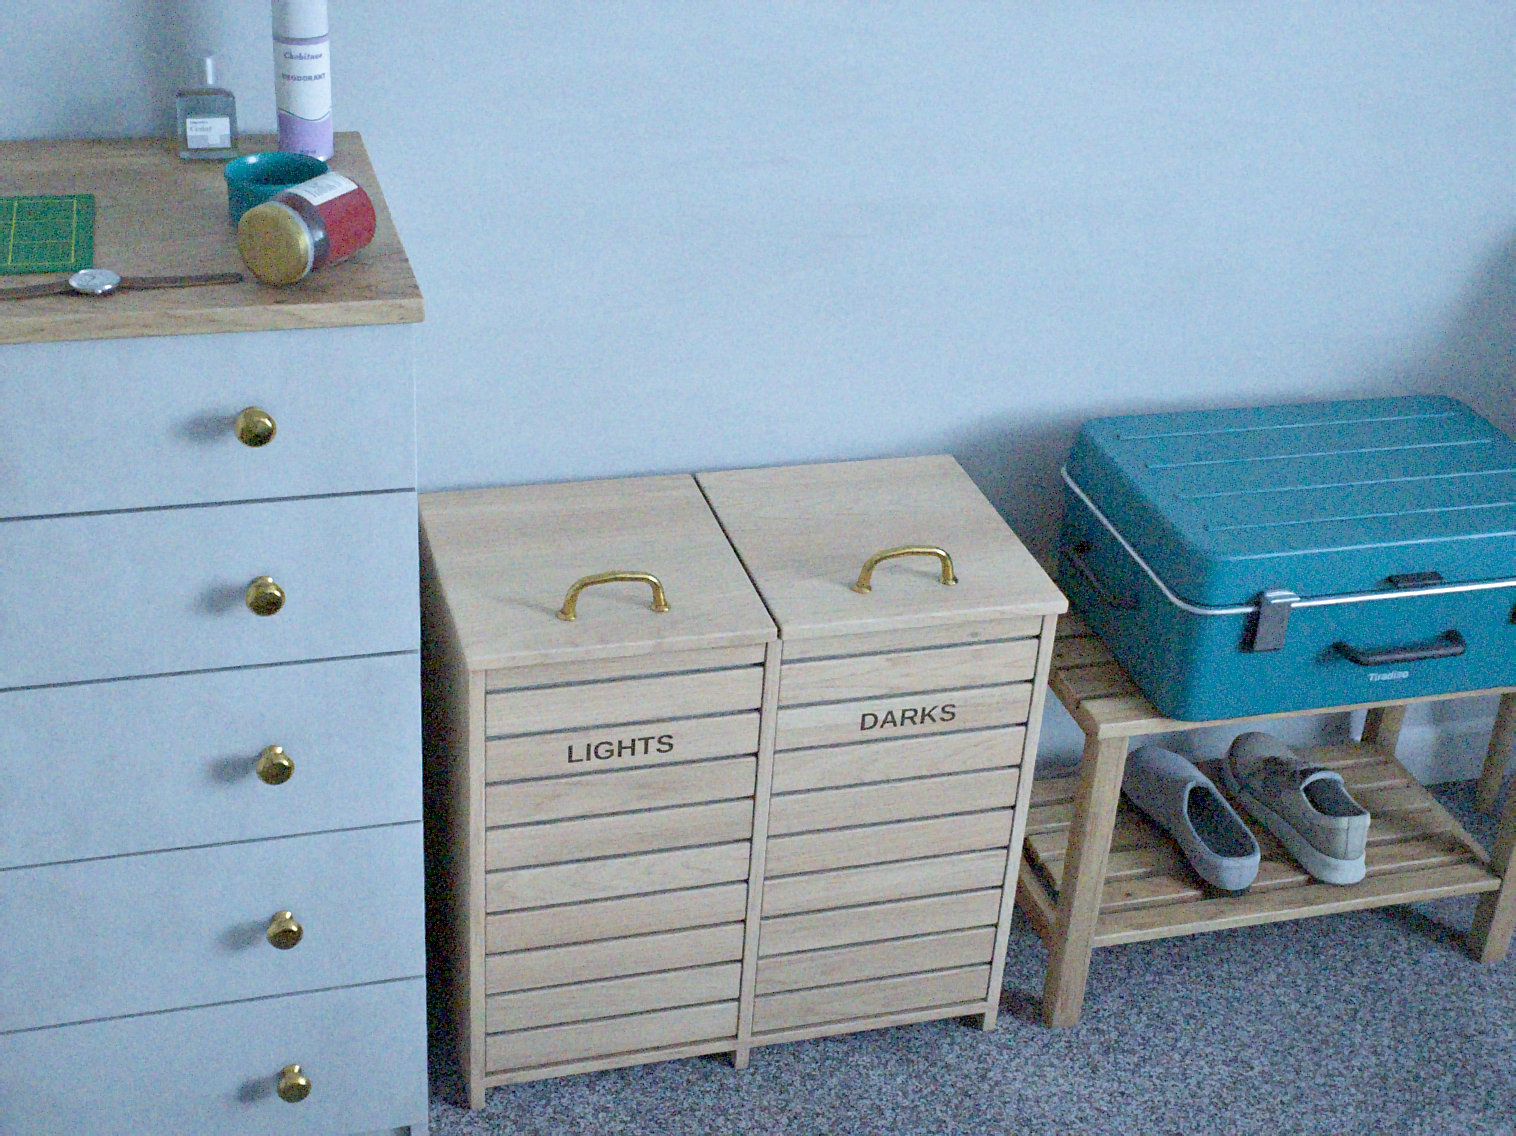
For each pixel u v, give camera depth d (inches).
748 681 85.05
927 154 91.77
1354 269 100.93
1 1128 81.18
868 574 86.17
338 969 81.96
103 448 68.95
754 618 84.10
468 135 85.69
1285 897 100.42
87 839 75.98
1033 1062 97.02
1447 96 97.67
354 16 82.12
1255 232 98.37
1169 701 90.00
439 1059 94.74
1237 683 89.59
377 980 82.76
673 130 88.01
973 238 94.41
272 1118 84.67
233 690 74.67
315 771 77.26
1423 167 99.20
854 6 87.57
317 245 69.25
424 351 89.74
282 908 79.82
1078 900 95.21
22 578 70.38
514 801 84.73
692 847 88.66
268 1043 82.77
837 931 92.98
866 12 87.85
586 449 94.17
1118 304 98.21
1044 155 93.37
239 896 79.01
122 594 71.68
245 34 81.31
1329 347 102.75
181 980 80.14
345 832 78.95
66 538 70.12
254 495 71.25
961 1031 98.54
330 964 81.73
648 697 84.08
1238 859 99.09
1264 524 88.63
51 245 70.81
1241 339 101.08
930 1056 96.92
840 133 90.16
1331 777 102.79
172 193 76.07
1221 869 99.23
